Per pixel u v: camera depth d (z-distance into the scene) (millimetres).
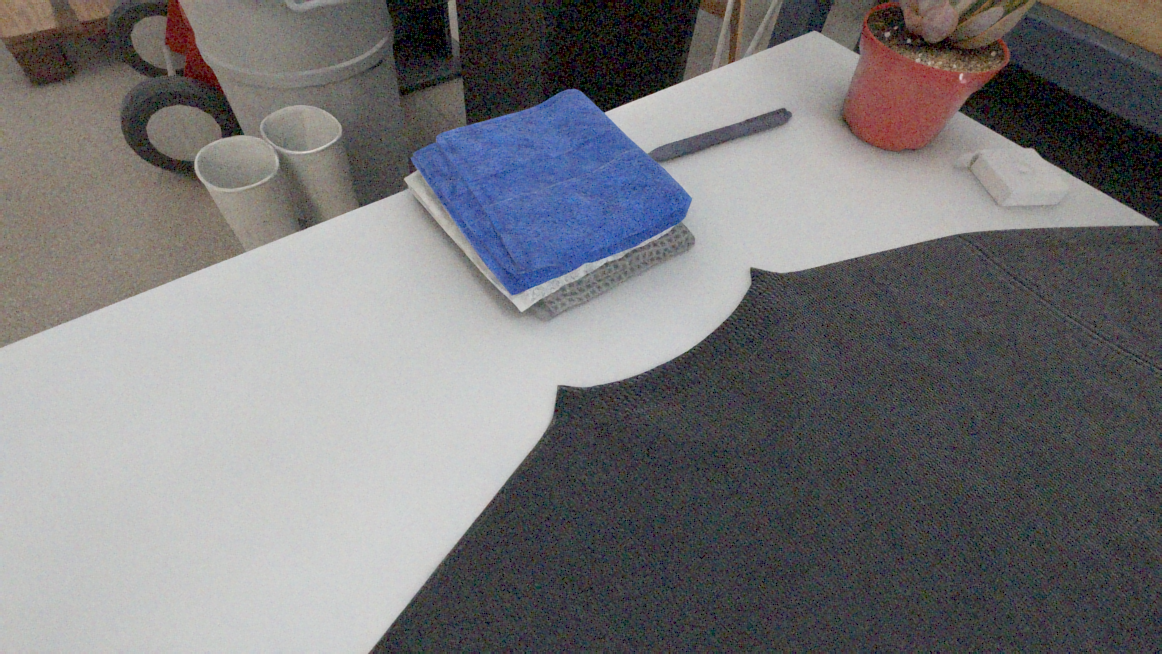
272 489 277
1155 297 396
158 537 260
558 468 289
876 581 269
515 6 926
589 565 263
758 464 298
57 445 281
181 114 1419
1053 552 284
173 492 272
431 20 1889
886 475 301
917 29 428
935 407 329
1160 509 302
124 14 1594
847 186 449
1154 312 387
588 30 1117
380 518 273
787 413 317
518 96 1042
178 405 298
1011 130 653
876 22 450
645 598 257
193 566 254
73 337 317
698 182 438
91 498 268
